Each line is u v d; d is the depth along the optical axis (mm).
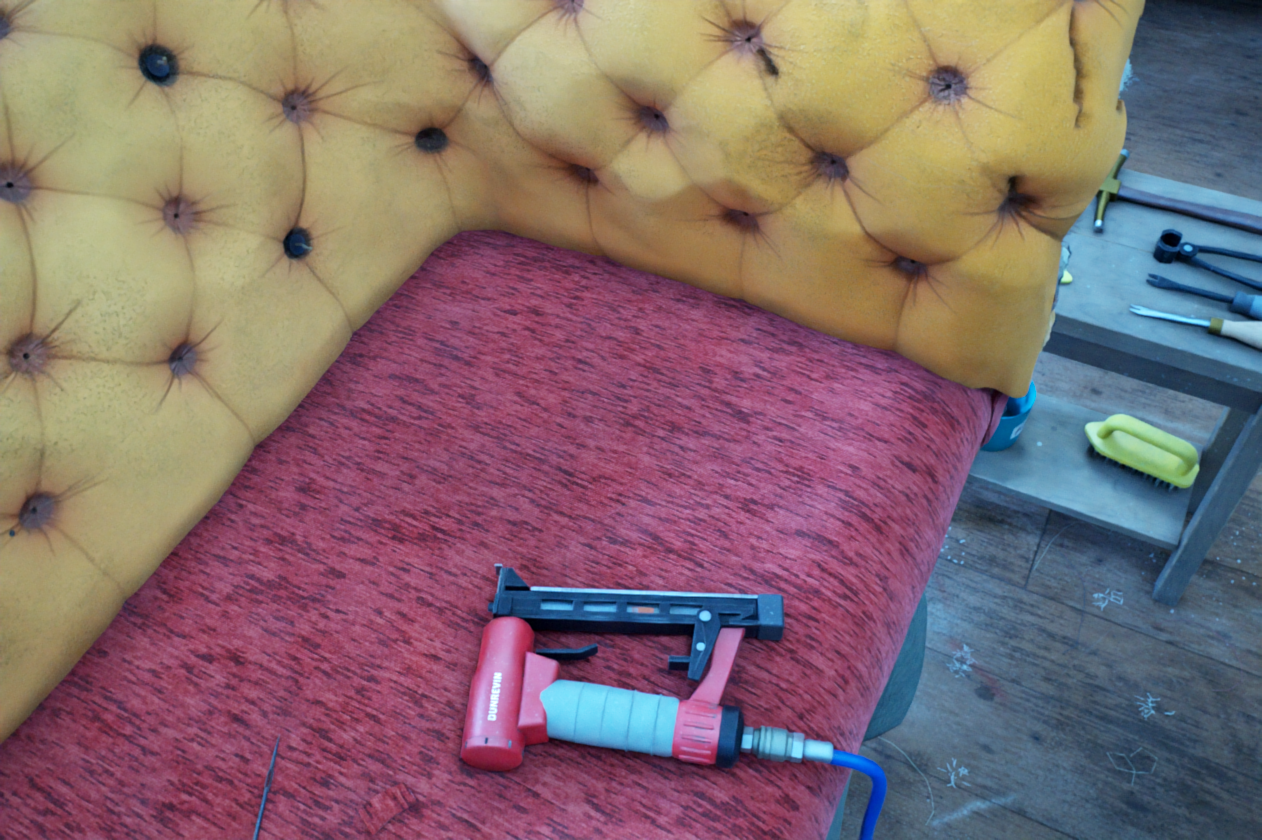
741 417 956
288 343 971
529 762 780
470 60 979
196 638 862
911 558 918
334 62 970
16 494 799
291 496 939
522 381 995
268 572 894
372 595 870
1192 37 2500
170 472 891
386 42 976
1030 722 1559
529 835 750
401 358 1029
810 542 880
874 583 881
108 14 841
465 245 1121
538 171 1012
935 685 1602
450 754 786
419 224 1084
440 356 1025
